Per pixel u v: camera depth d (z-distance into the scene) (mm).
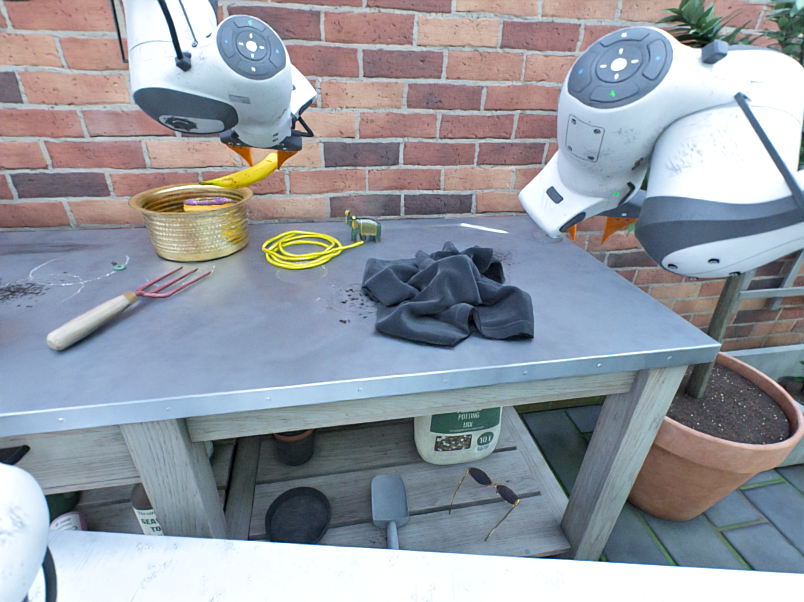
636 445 776
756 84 304
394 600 500
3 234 959
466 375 585
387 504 1024
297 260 877
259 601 495
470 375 587
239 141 659
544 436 1546
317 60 945
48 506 929
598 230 1302
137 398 513
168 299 724
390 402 644
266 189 1061
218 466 1108
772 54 308
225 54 432
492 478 1100
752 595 517
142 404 511
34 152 932
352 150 1053
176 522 652
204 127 504
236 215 873
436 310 662
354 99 998
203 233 832
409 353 609
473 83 1029
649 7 1018
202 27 472
